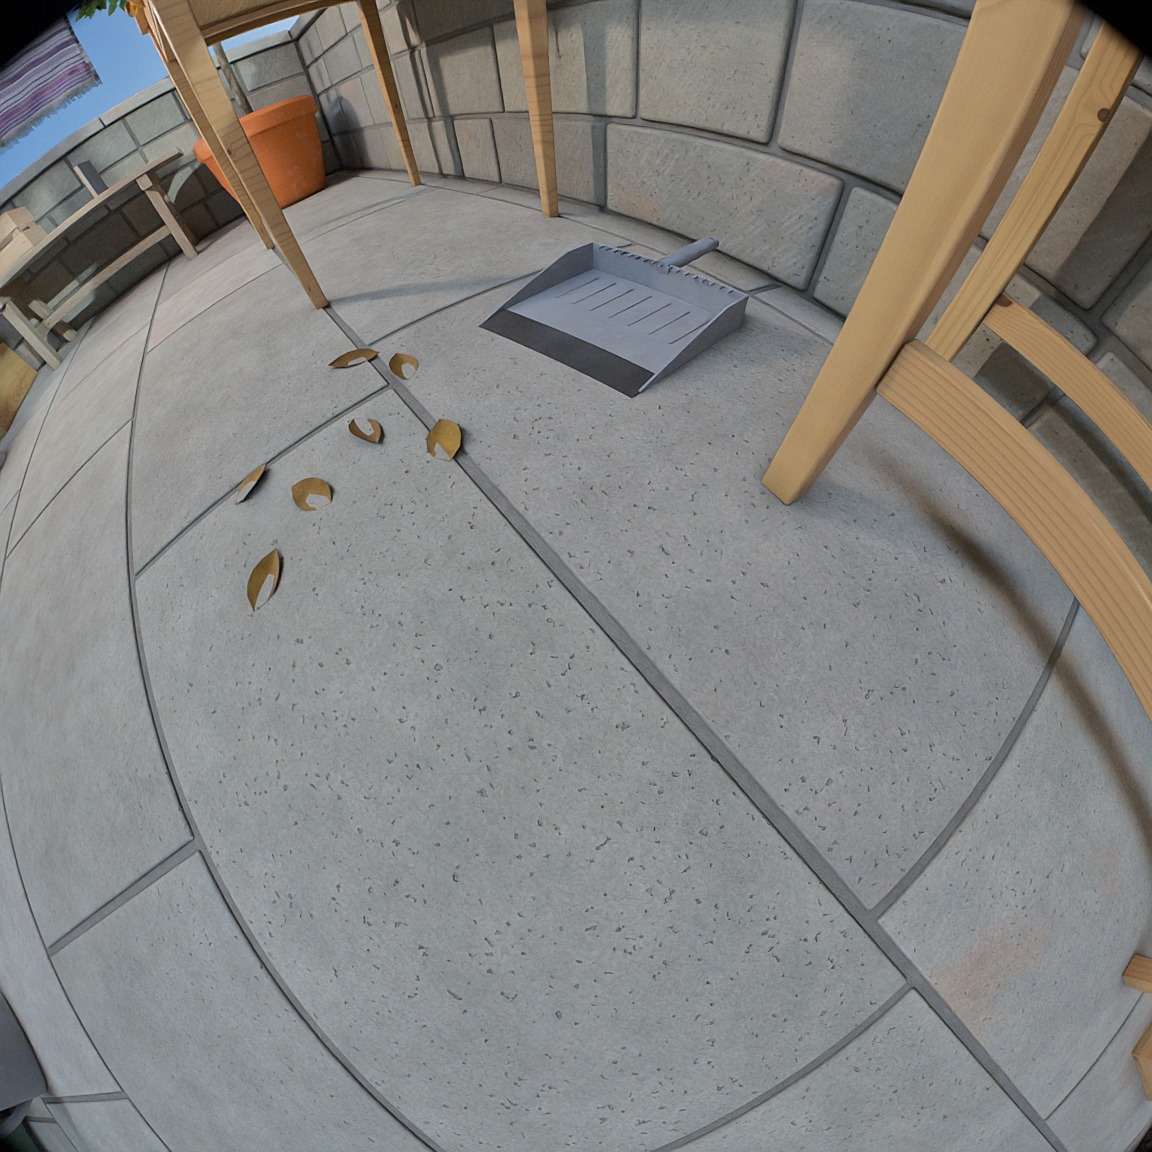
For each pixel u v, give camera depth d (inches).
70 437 19.60
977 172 2.62
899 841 9.09
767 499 13.14
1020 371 10.88
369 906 9.14
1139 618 4.40
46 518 16.17
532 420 14.74
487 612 12.13
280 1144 4.80
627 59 10.77
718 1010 7.75
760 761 10.30
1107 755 8.81
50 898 7.78
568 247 20.62
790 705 10.78
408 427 15.02
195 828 9.91
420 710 11.17
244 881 9.22
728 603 11.92
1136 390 6.75
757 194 14.43
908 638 11.23
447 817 10.11
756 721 10.69
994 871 8.21
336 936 8.74
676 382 15.27
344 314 19.23
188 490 15.00
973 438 6.38
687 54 9.00
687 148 14.45
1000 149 2.03
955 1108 4.45
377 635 12.01
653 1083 6.86
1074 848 7.83
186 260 35.12
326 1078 6.60
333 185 38.83
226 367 18.73
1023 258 6.57
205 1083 5.58
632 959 8.53
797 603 11.82
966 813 9.22
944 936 7.70
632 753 10.58
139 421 18.13
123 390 20.53
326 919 8.93
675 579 12.25
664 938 8.71
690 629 11.70
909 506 12.94
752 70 8.30
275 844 9.73
